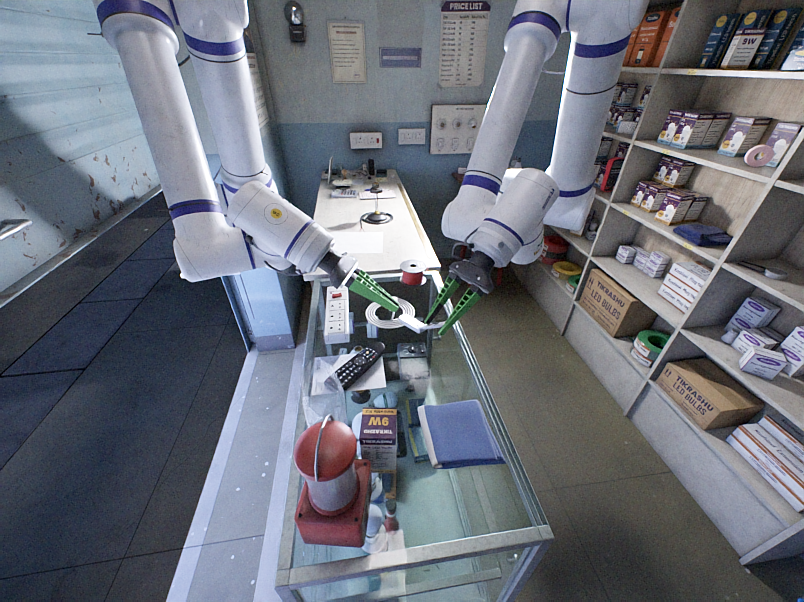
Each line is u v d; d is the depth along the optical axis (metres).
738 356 1.323
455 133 2.356
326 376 0.853
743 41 1.196
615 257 1.966
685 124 1.446
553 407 1.865
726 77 1.428
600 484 1.531
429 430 0.718
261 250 0.739
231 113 0.923
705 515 1.434
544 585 1.237
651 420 1.673
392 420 0.617
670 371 1.547
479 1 1.999
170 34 0.706
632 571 1.275
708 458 1.407
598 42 0.805
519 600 1.203
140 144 1.181
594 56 0.828
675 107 1.560
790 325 1.279
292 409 1.839
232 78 0.860
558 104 2.388
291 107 2.167
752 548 1.274
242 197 0.637
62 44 0.903
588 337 2.089
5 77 0.748
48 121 0.838
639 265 1.867
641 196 1.713
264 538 1.348
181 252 0.692
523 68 0.811
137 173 1.151
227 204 1.157
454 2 1.985
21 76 0.784
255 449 1.651
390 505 0.856
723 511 1.366
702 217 1.566
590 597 1.212
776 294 1.120
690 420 1.459
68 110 0.905
